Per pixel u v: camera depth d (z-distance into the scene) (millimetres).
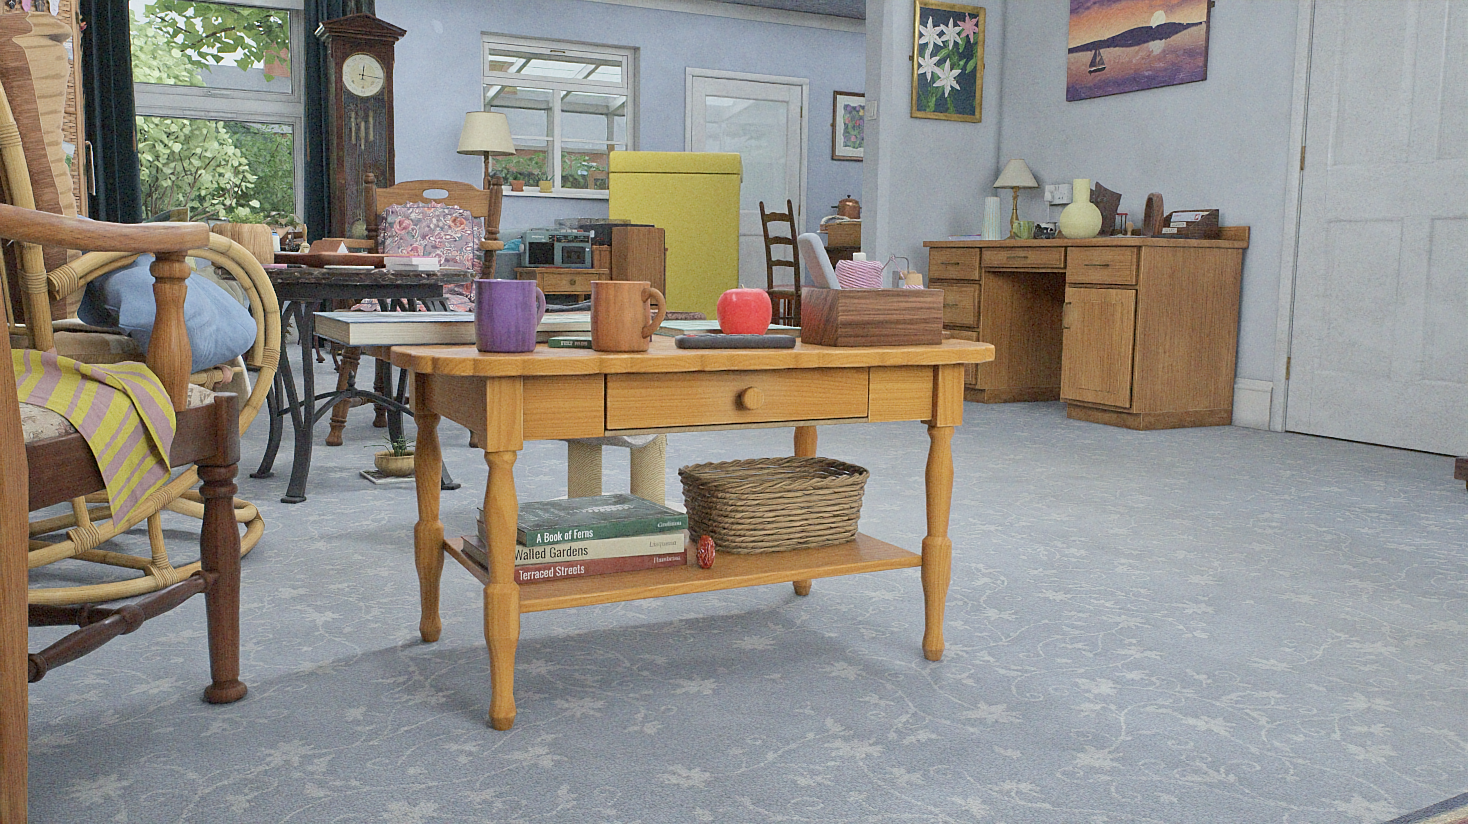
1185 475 3738
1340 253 4544
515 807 1399
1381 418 4419
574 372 1555
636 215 7681
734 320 1887
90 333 2344
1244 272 4926
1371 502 3345
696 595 2303
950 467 1904
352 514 2979
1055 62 5855
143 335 2168
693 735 1621
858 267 2150
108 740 1573
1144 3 5307
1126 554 2689
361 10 8033
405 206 4449
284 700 1725
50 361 1460
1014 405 5563
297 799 1411
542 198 8882
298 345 8601
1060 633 2100
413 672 1850
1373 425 4449
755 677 1852
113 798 1406
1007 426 4824
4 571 1213
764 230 7843
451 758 1534
